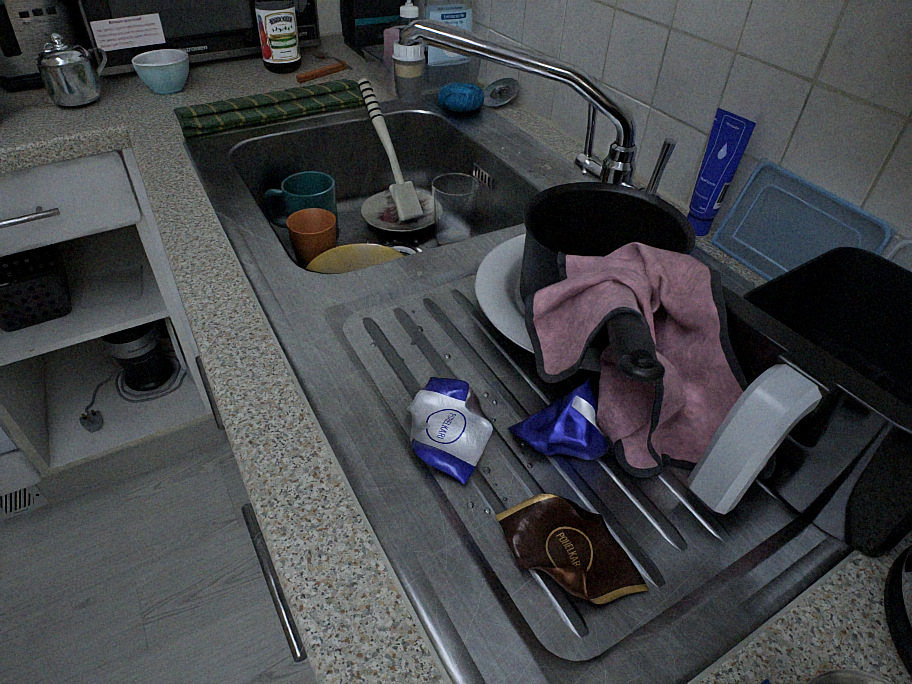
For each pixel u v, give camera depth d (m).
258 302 0.588
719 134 0.654
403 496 0.429
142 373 1.433
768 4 0.586
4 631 1.166
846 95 0.551
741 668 0.348
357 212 1.008
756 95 0.633
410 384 0.519
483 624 0.362
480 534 0.415
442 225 0.987
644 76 0.762
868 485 0.373
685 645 0.356
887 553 0.399
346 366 0.526
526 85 0.987
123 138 0.919
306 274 0.625
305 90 1.000
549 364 0.499
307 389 0.501
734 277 0.651
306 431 0.472
